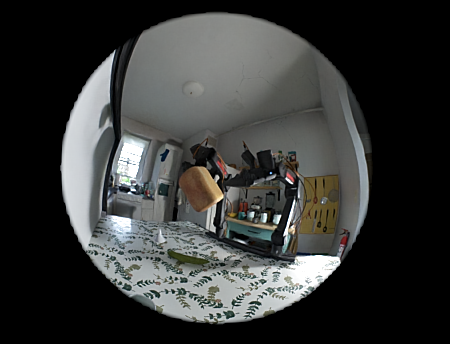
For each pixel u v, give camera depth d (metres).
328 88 0.492
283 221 0.433
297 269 0.224
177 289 0.162
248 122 1.971
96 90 0.095
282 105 1.329
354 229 0.224
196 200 0.330
